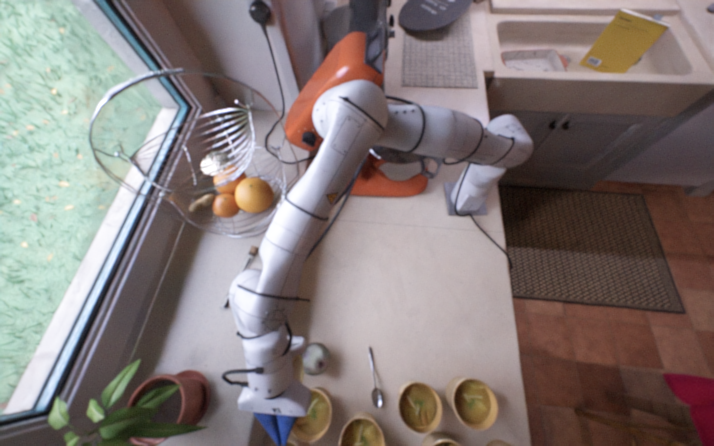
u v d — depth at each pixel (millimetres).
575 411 1384
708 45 1163
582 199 1865
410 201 919
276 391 450
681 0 1295
